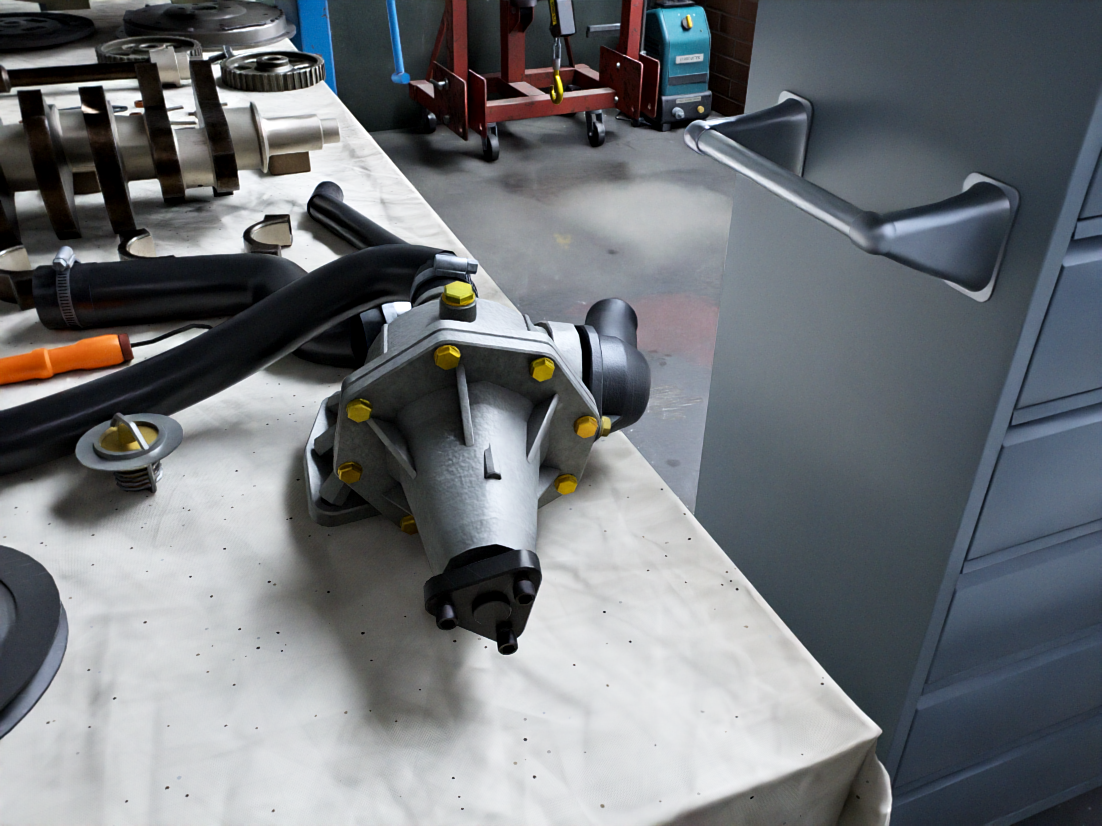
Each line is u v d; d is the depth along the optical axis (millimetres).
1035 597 882
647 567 492
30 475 548
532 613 463
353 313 575
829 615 968
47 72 1174
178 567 486
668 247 2800
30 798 377
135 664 433
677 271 2662
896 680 890
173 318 698
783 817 403
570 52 3740
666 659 440
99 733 402
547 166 3379
